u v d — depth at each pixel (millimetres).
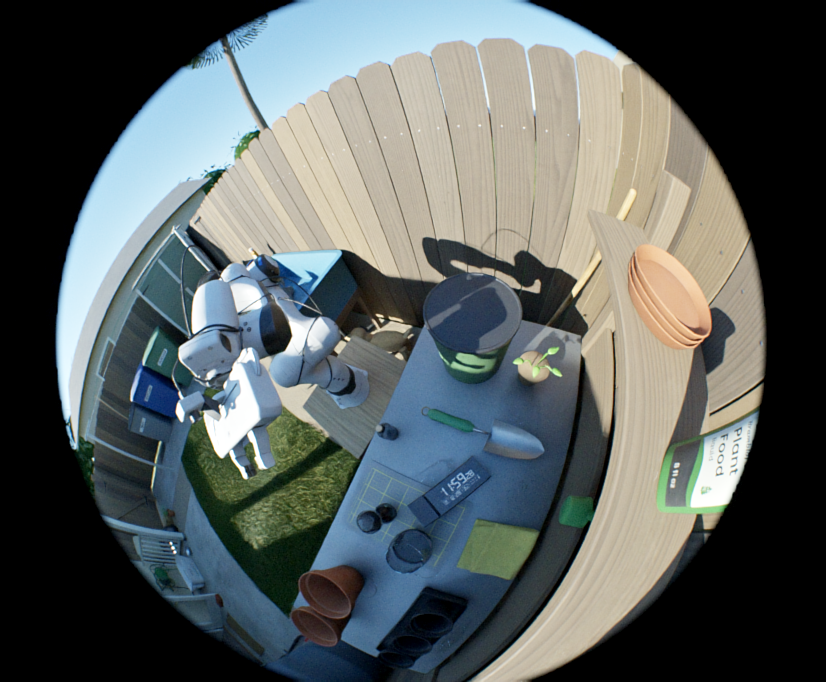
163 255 1563
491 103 347
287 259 1550
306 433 1540
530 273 874
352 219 1025
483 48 173
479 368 462
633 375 129
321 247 1342
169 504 1250
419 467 492
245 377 187
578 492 289
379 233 1055
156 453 1812
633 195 251
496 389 546
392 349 1495
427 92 373
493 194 643
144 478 1312
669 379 108
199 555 830
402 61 273
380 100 429
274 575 852
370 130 554
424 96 389
